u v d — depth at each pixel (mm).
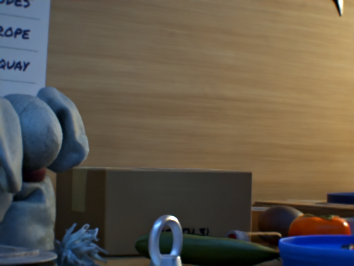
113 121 1289
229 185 1097
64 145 958
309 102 1535
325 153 1558
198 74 1386
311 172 1535
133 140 1310
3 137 824
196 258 911
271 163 1478
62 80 1238
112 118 1288
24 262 663
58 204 1151
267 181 1471
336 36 1581
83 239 902
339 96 1583
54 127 901
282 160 1493
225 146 1417
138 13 1319
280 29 1496
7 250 724
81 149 966
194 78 1381
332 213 1247
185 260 908
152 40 1333
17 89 1194
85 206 1064
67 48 1244
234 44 1432
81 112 1256
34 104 904
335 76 1577
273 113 1482
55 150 906
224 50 1419
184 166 1366
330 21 1572
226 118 1419
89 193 1055
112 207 1013
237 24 1437
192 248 907
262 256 936
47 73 1224
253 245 935
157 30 1339
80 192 1079
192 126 1377
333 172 1570
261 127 1465
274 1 1489
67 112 960
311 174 1535
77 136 967
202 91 1390
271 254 944
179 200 1058
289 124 1505
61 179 1146
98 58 1275
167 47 1350
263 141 1467
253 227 1249
